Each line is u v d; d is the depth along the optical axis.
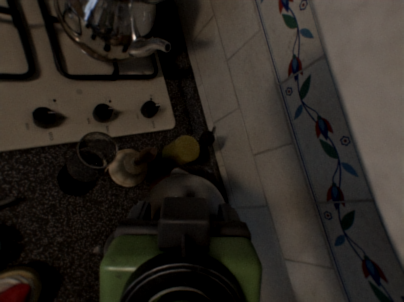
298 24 0.405
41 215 0.491
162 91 0.658
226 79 0.563
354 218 0.383
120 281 0.153
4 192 0.475
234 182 0.599
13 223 0.472
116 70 0.567
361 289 0.396
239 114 0.546
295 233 0.477
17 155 0.494
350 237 0.393
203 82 0.636
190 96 0.664
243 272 0.156
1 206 0.453
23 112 0.507
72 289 0.491
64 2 0.471
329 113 0.386
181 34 0.670
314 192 0.429
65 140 0.530
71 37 0.518
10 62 0.517
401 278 0.353
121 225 0.192
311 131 0.415
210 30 0.581
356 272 0.397
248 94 0.515
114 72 0.574
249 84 0.509
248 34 0.491
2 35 0.522
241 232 0.191
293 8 0.408
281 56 0.438
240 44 0.512
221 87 0.581
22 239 0.473
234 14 0.513
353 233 0.388
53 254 0.488
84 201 0.529
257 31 0.473
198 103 0.650
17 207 0.478
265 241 0.547
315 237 0.443
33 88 0.524
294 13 0.408
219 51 0.567
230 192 0.619
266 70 0.469
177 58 0.686
